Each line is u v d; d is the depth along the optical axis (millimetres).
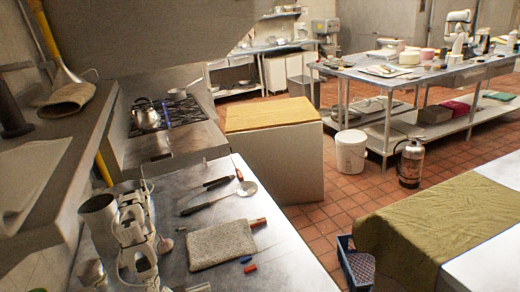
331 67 3280
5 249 324
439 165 2830
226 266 892
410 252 904
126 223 711
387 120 2584
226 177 1348
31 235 329
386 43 3472
